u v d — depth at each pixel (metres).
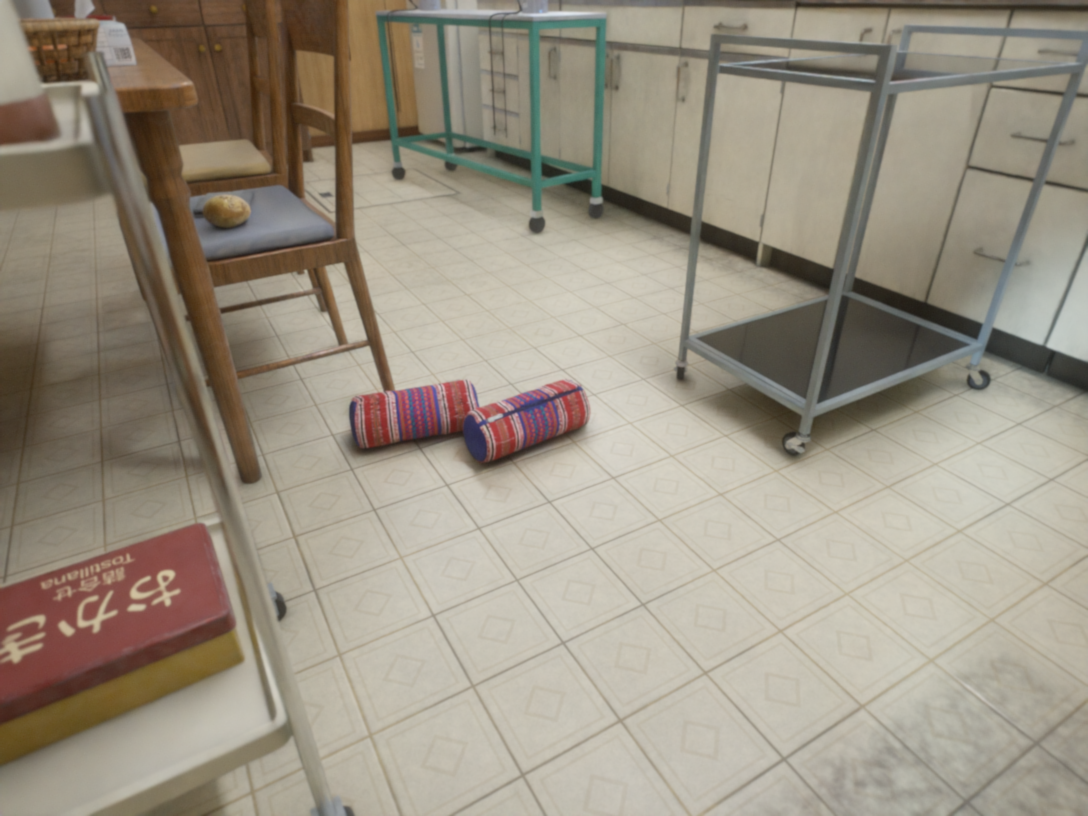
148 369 1.810
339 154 1.307
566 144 3.256
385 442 1.462
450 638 1.049
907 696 0.956
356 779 0.862
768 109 2.186
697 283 2.299
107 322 2.072
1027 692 0.959
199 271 1.152
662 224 2.878
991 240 1.703
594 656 1.018
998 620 1.068
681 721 0.926
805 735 0.907
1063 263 1.579
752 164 2.303
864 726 0.918
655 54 2.567
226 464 0.513
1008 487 1.351
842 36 1.900
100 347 1.926
